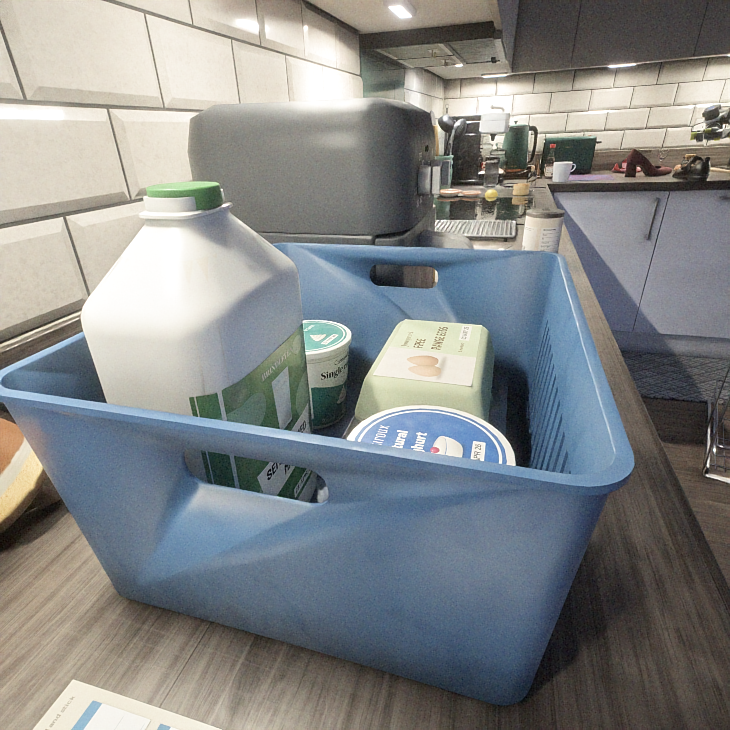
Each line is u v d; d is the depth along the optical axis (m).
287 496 0.336
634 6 2.162
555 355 0.347
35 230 0.479
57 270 0.503
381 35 1.328
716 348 2.546
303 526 0.224
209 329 0.234
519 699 0.252
